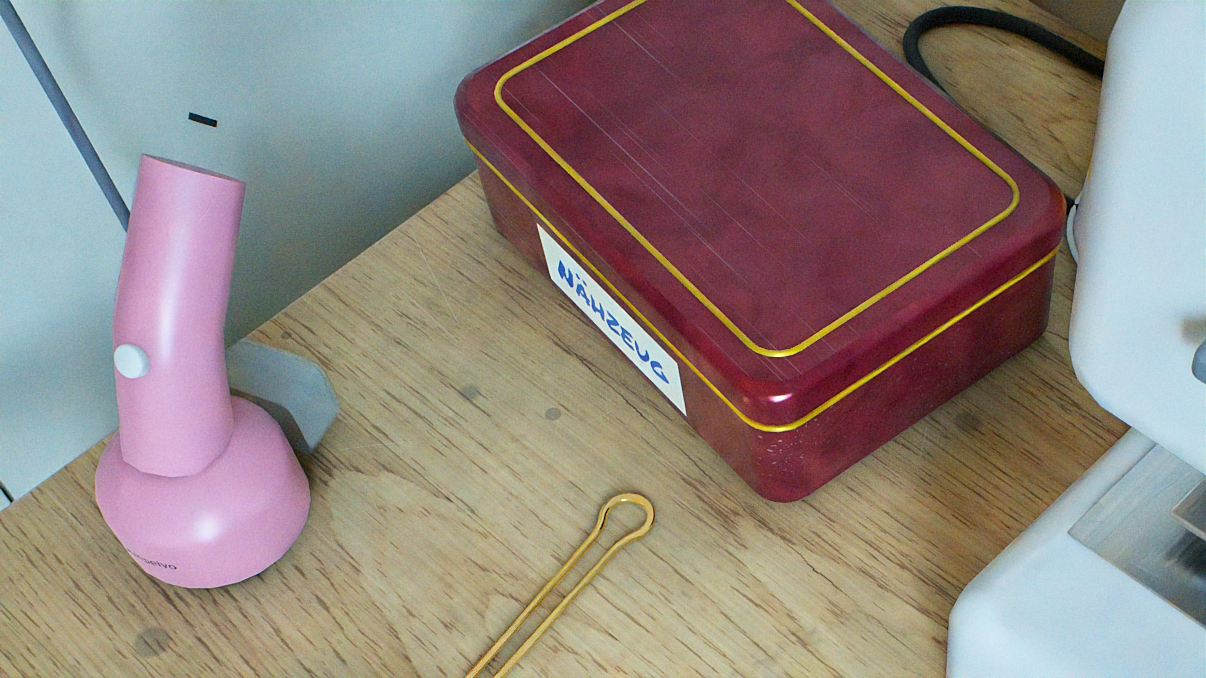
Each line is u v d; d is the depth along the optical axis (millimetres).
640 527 613
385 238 691
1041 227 584
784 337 564
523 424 639
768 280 577
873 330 564
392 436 639
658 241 589
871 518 609
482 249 685
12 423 775
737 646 586
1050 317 652
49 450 799
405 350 660
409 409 646
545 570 606
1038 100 711
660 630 590
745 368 558
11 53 671
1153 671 479
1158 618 487
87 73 699
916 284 573
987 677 503
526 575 605
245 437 583
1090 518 504
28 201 714
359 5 778
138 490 572
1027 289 608
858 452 611
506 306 669
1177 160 346
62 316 760
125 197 747
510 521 617
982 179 595
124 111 722
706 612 593
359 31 787
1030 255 589
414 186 870
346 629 597
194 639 599
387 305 672
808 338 562
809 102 619
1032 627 488
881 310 568
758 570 601
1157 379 400
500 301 671
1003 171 595
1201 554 496
